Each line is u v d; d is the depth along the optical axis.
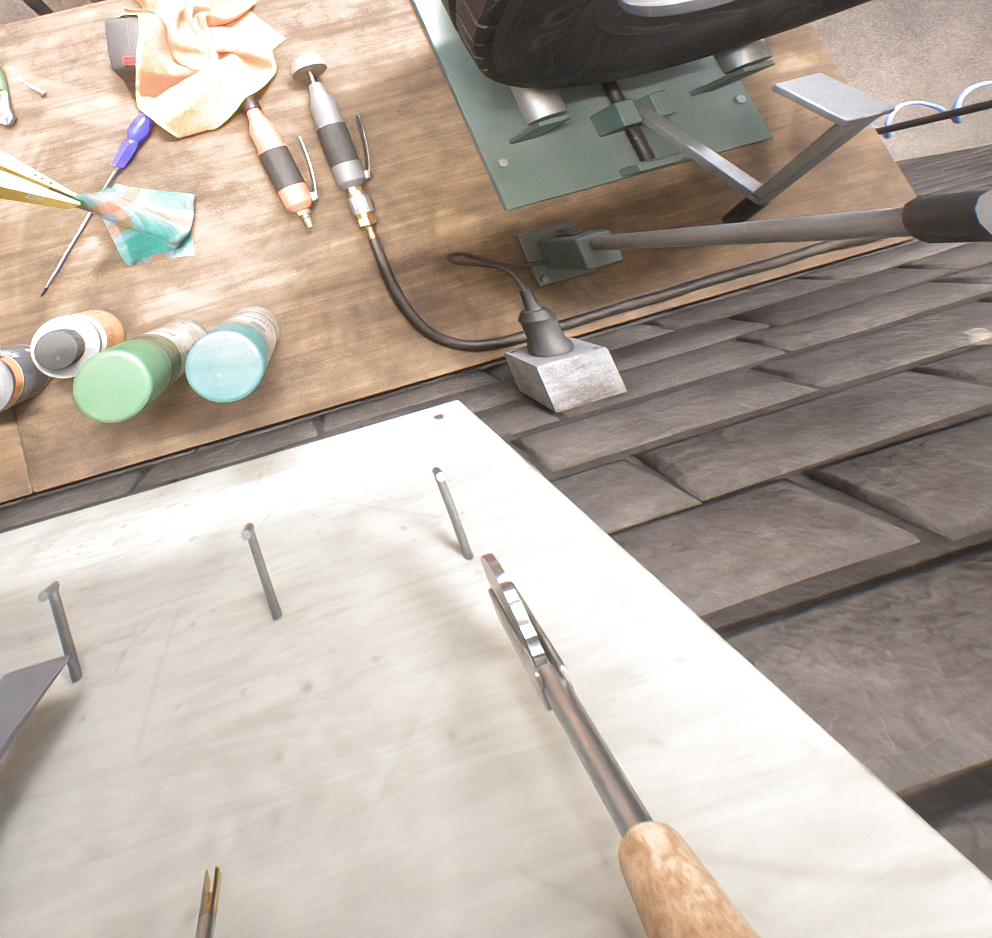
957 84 1.558
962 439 0.237
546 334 0.413
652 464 0.289
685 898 0.084
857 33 1.592
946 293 0.412
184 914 0.125
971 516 0.196
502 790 0.133
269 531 0.299
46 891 0.138
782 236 0.283
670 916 0.084
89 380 0.345
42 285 0.554
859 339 0.373
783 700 0.136
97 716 0.195
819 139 0.369
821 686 0.150
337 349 0.541
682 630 0.164
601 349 0.394
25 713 0.174
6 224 0.568
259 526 0.308
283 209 0.571
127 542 0.336
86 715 0.197
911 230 0.219
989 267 0.442
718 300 0.578
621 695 0.149
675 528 0.230
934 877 0.098
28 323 0.546
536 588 0.199
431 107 0.595
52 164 0.581
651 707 0.143
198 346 0.350
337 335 0.543
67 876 0.141
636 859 0.092
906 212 0.220
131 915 0.128
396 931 0.111
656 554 0.218
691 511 0.239
